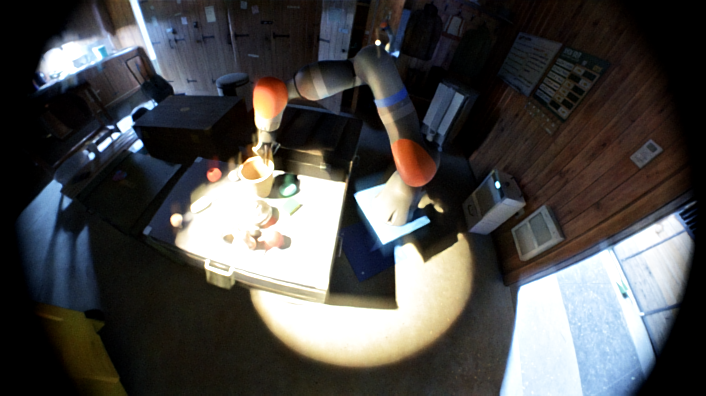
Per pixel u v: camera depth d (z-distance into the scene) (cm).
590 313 125.3
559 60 100.0
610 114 65.8
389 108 62.8
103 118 189.8
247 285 103.7
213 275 110.8
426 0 170.9
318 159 115.8
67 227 88.1
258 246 71.5
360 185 184.0
